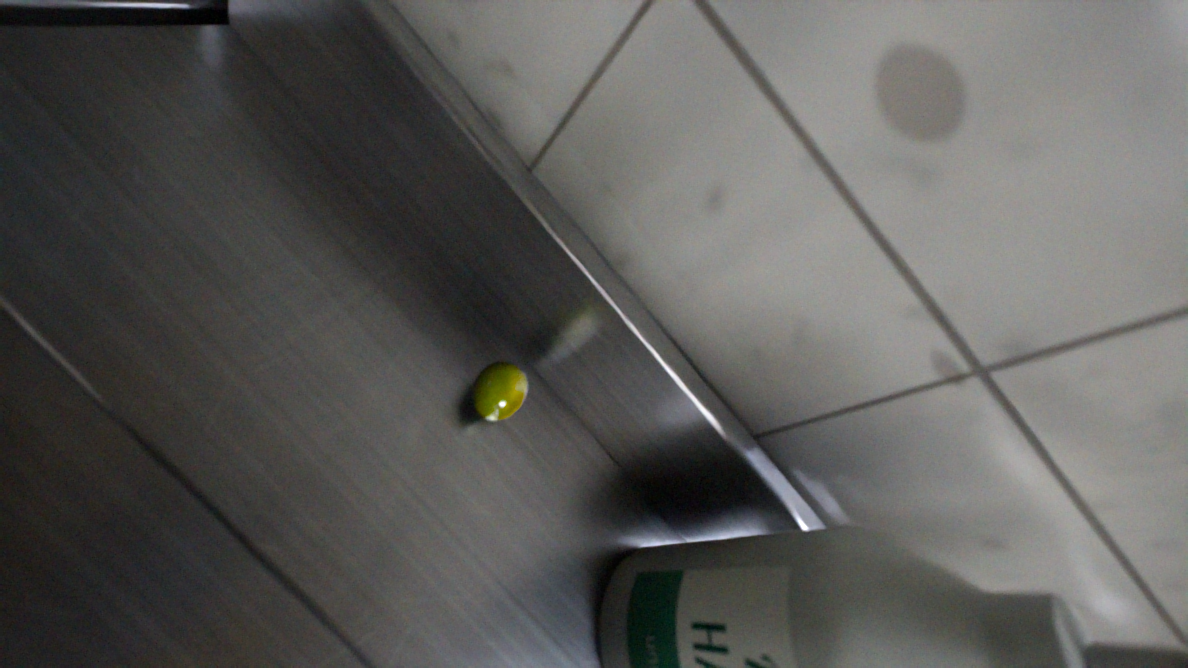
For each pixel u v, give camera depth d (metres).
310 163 0.196
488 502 0.180
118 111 0.160
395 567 0.152
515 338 0.214
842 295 0.142
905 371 0.145
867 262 0.134
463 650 0.153
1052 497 0.142
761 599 0.131
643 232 0.167
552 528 0.192
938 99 0.107
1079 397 0.124
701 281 0.165
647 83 0.138
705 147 0.140
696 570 0.159
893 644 0.107
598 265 0.175
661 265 0.170
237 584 0.129
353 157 0.204
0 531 0.109
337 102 0.191
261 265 0.167
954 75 0.104
